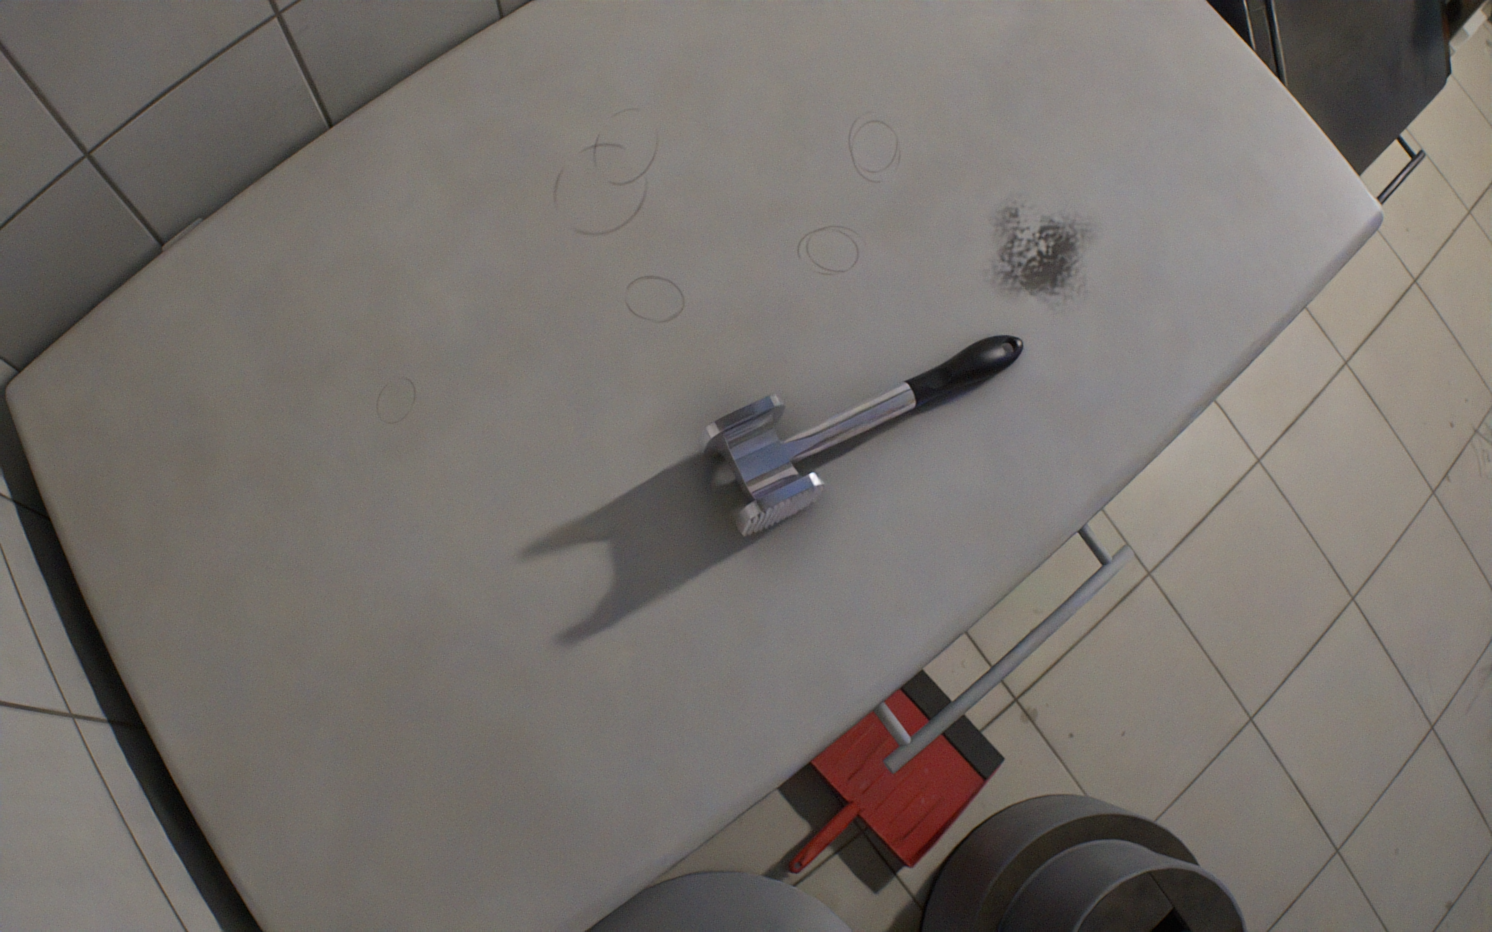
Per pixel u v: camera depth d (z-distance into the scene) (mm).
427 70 821
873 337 768
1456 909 1444
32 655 614
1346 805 1502
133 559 697
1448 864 1469
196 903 629
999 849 1340
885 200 800
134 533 702
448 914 642
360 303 760
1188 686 1557
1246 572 1613
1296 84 949
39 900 446
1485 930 1429
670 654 699
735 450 700
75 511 704
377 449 729
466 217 783
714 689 693
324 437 730
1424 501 1662
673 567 715
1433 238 1827
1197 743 1531
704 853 1465
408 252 773
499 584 707
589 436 738
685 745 682
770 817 1484
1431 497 1665
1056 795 1472
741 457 700
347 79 919
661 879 1451
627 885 655
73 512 704
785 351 762
